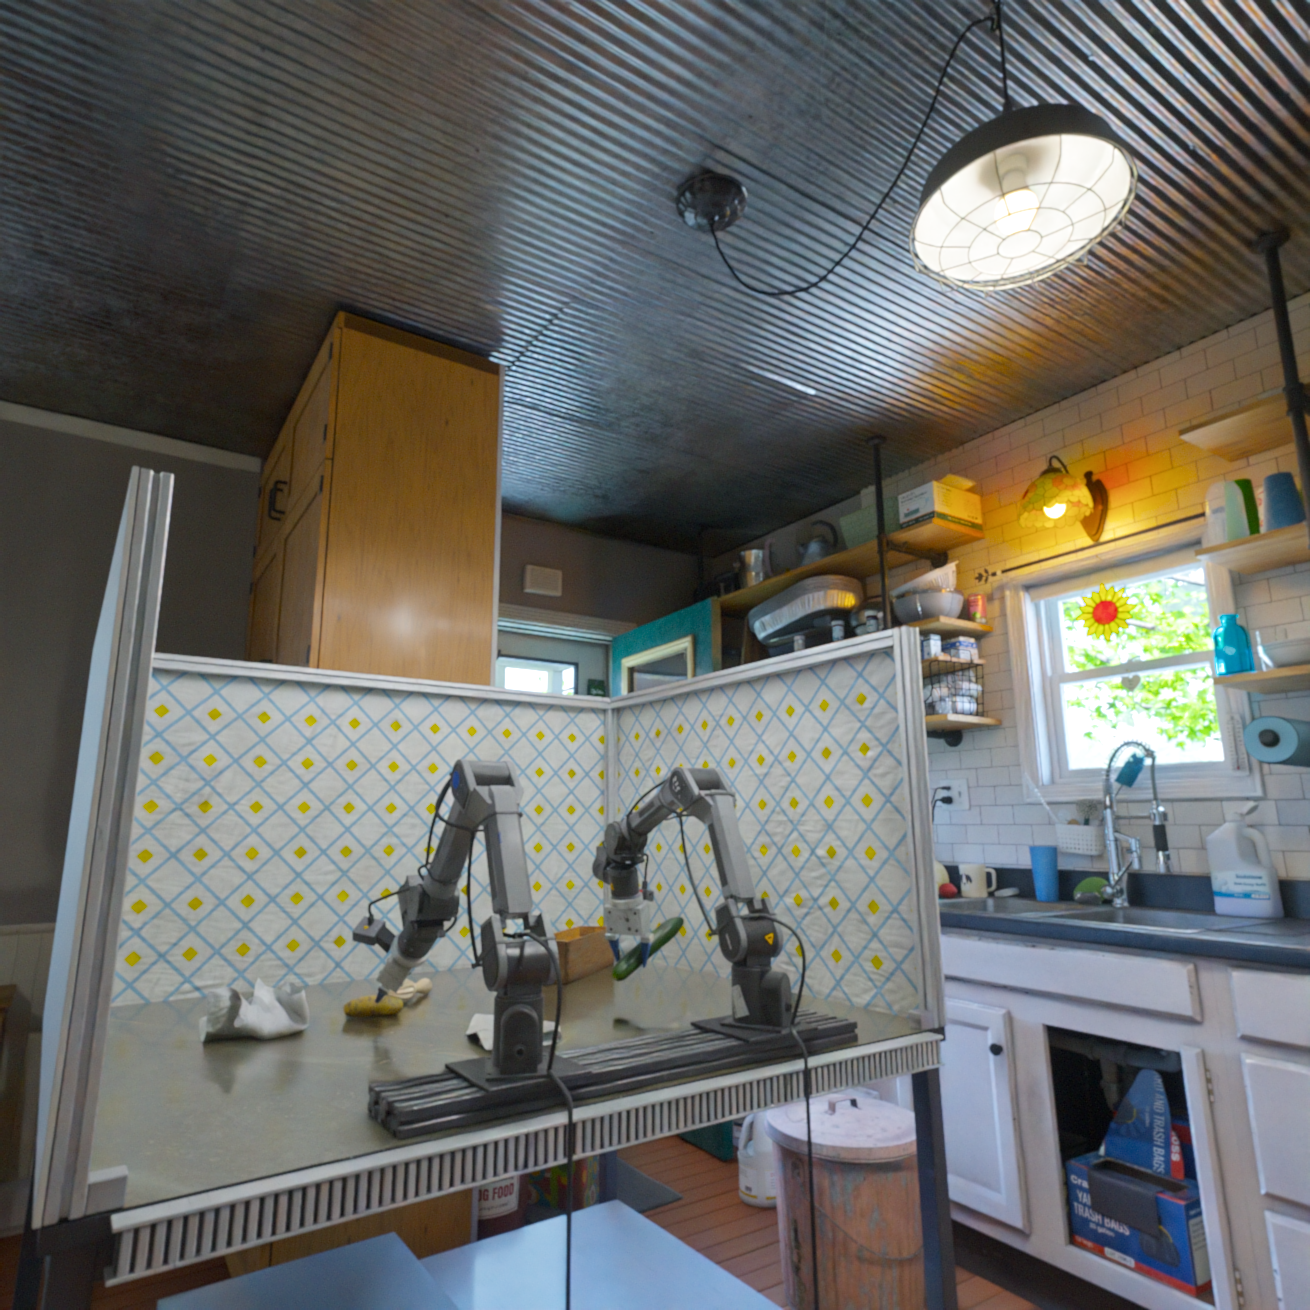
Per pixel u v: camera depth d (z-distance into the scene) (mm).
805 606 3344
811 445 3136
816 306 2306
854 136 1747
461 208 1941
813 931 1681
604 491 3550
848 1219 1959
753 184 1876
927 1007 1423
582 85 1630
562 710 2302
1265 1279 1643
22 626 2738
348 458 2214
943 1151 1378
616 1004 1596
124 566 835
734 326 2403
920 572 3254
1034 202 1266
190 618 3009
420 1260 1822
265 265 2141
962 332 2434
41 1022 2600
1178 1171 1924
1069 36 1545
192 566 3041
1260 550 2109
